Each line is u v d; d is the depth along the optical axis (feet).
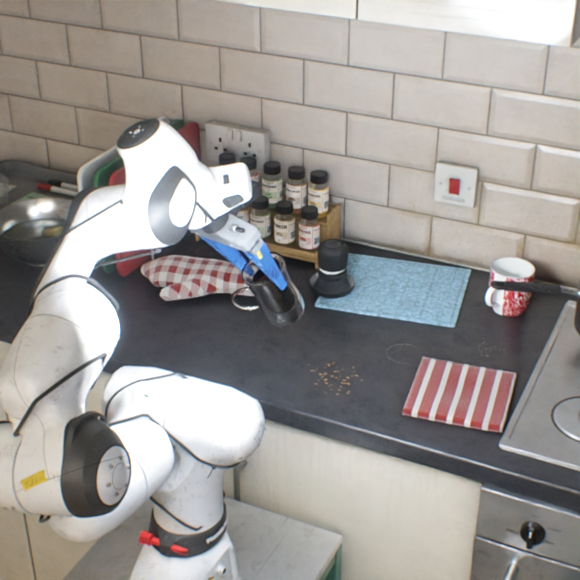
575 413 5.754
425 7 5.378
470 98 6.666
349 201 7.430
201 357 6.272
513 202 6.871
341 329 6.544
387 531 6.026
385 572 6.189
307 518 6.266
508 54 6.428
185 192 4.733
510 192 6.850
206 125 7.530
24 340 4.022
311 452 5.999
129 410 4.735
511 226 6.957
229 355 6.291
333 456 5.938
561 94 6.404
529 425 5.682
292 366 6.190
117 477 3.932
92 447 3.888
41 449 3.921
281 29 7.027
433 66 6.677
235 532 5.891
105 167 6.788
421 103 6.830
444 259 7.312
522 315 6.689
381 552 6.127
